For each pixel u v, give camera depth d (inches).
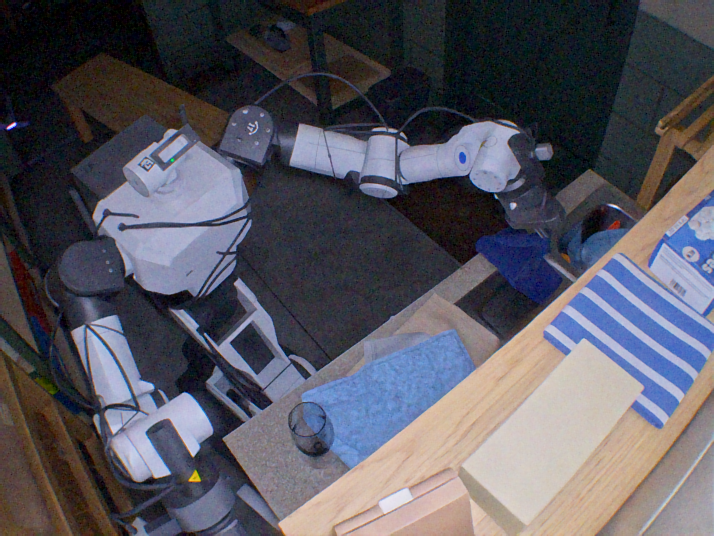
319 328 87.92
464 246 95.70
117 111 100.66
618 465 18.19
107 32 162.11
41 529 40.35
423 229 98.72
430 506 12.65
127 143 39.51
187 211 36.67
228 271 44.60
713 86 48.23
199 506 24.41
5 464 43.70
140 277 37.14
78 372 80.08
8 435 46.27
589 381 17.86
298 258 96.95
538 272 48.53
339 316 89.04
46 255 102.38
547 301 46.78
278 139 41.61
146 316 91.59
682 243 21.57
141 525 24.87
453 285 48.39
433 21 97.64
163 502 24.56
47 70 151.70
